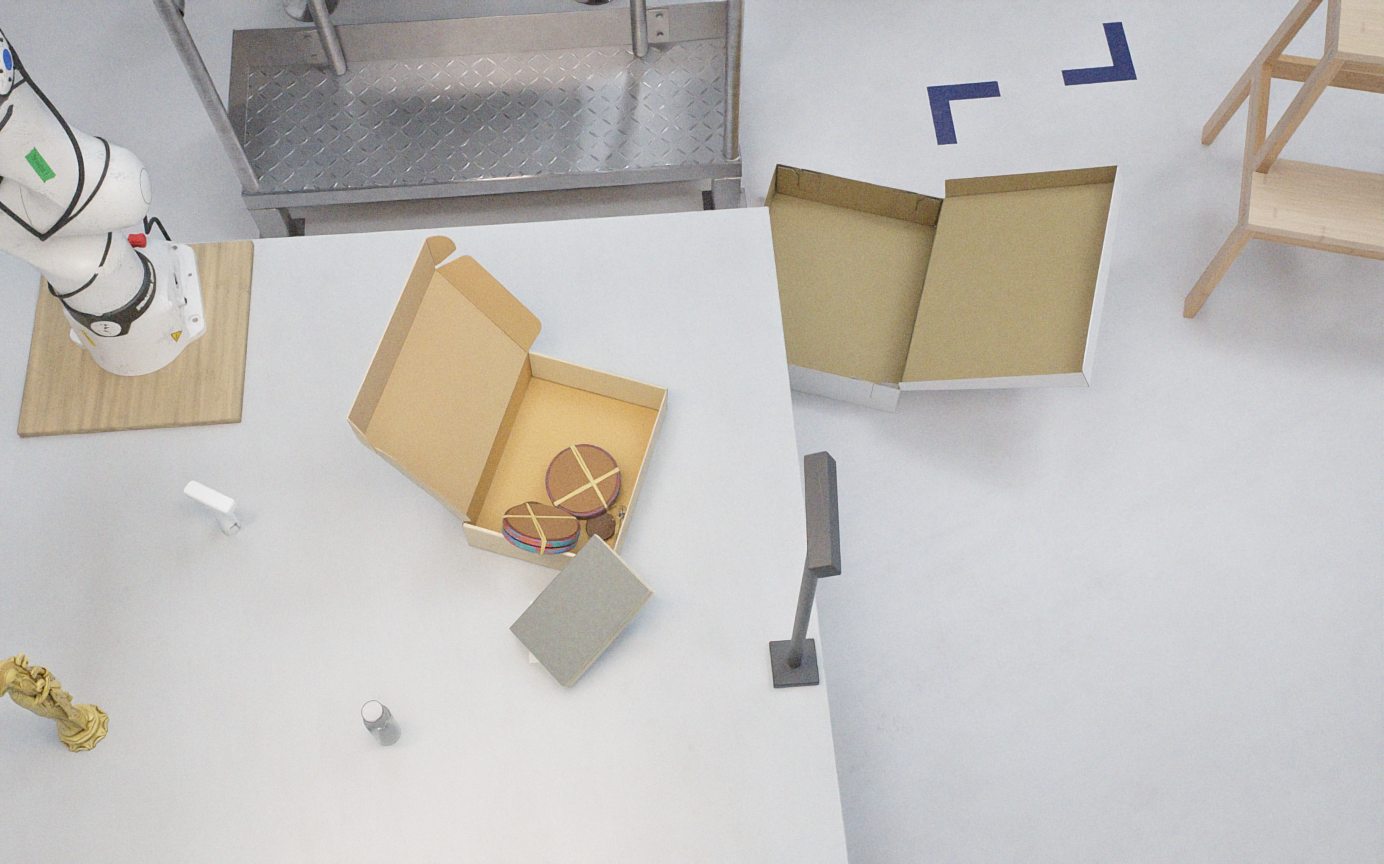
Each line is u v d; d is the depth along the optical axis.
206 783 1.787
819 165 3.155
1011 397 2.884
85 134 1.733
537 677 1.843
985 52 3.294
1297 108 2.619
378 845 1.750
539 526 1.848
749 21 3.346
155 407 2.013
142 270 1.944
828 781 1.778
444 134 2.953
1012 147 3.170
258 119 2.973
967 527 2.755
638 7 2.913
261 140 2.949
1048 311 2.714
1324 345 2.930
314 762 1.797
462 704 1.828
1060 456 2.822
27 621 1.887
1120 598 2.686
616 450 1.987
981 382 2.663
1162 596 2.688
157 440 2.006
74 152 1.699
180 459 1.992
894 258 3.040
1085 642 2.648
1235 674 2.619
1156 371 2.907
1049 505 2.774
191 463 1.989
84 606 1.896
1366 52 2.476
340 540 1.933
